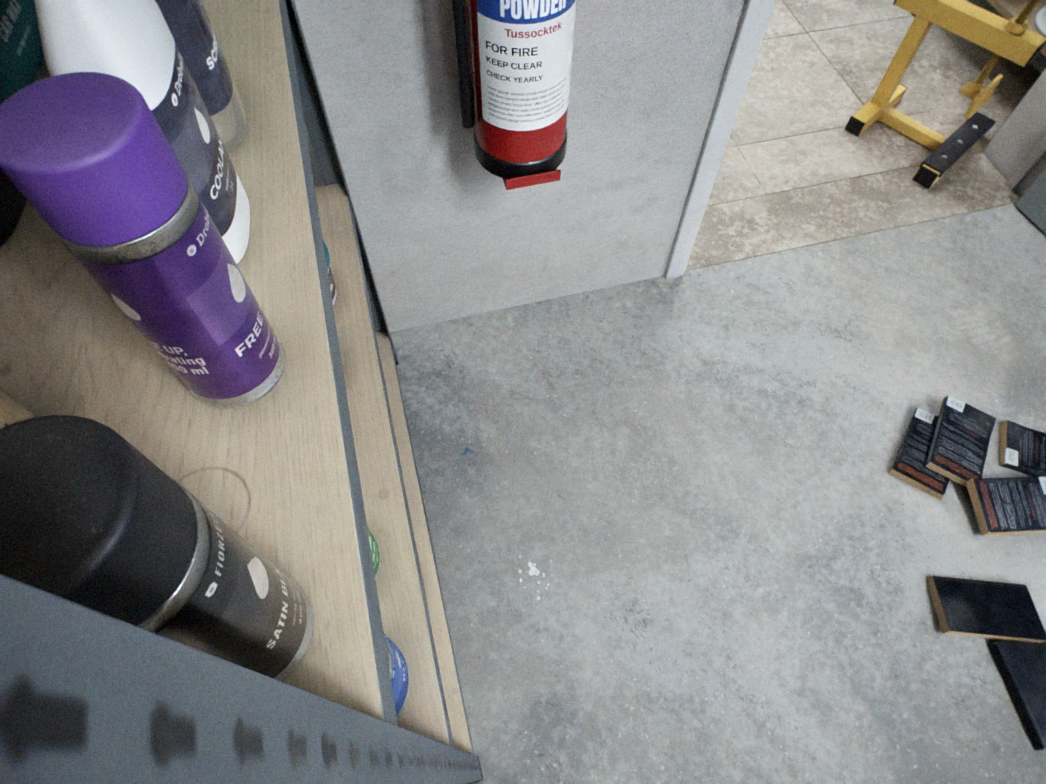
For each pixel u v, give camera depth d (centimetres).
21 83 58.1
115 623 11.0
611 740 116.6
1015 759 115.9
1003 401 151.2
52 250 50.4
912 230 176.6
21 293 48.4
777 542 134.5
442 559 132.0
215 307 36.6
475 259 144.5
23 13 59.3
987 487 135.2
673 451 144.1
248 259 50.2
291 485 41.3
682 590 129.5
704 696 120.3
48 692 9.0
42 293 48.4
